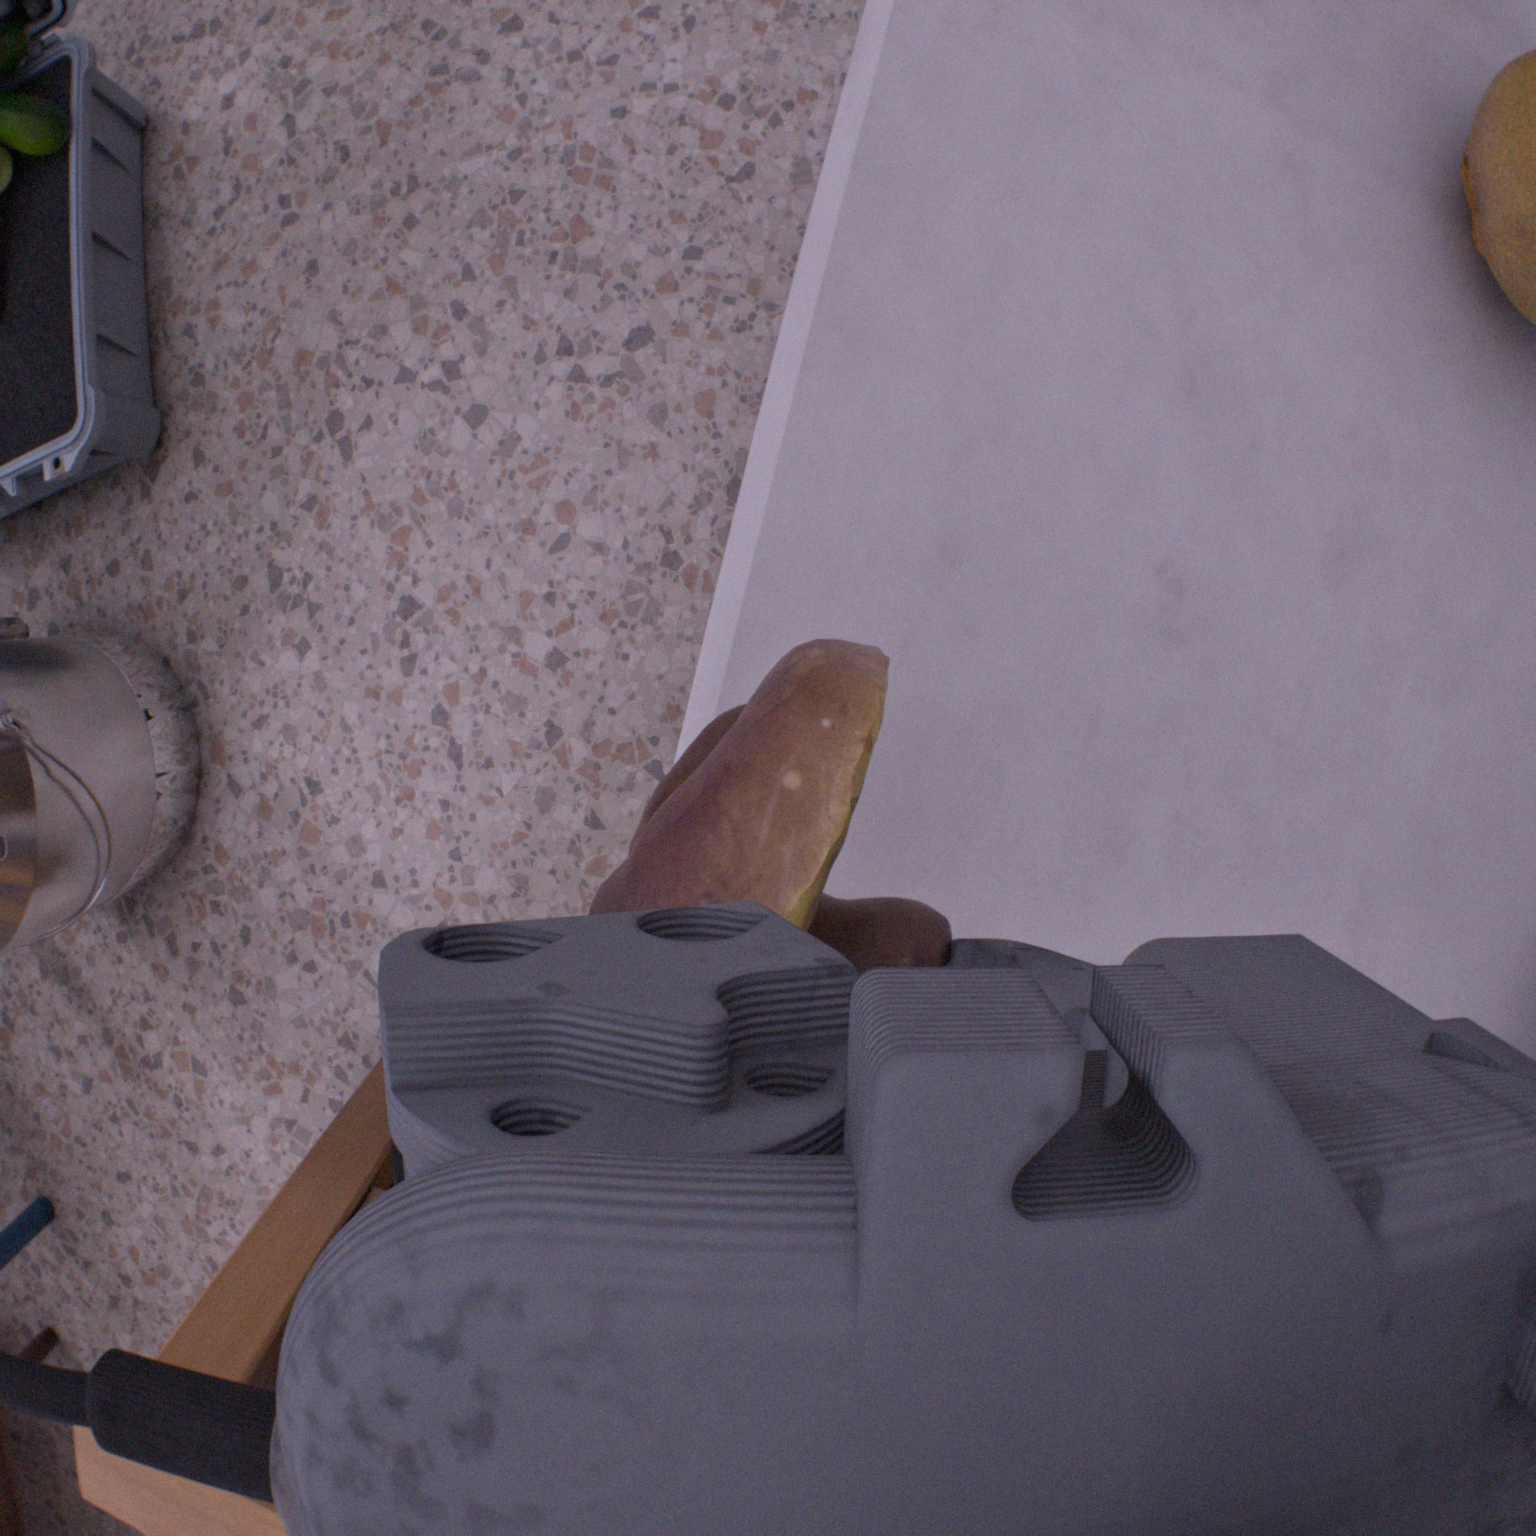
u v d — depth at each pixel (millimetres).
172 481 950
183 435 944
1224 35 164
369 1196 790
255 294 927
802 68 905
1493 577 178
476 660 975
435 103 906
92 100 780
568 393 945
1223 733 181
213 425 944
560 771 988
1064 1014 86
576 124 911
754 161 917
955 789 183
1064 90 167
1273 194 169
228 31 887
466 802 991
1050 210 170
